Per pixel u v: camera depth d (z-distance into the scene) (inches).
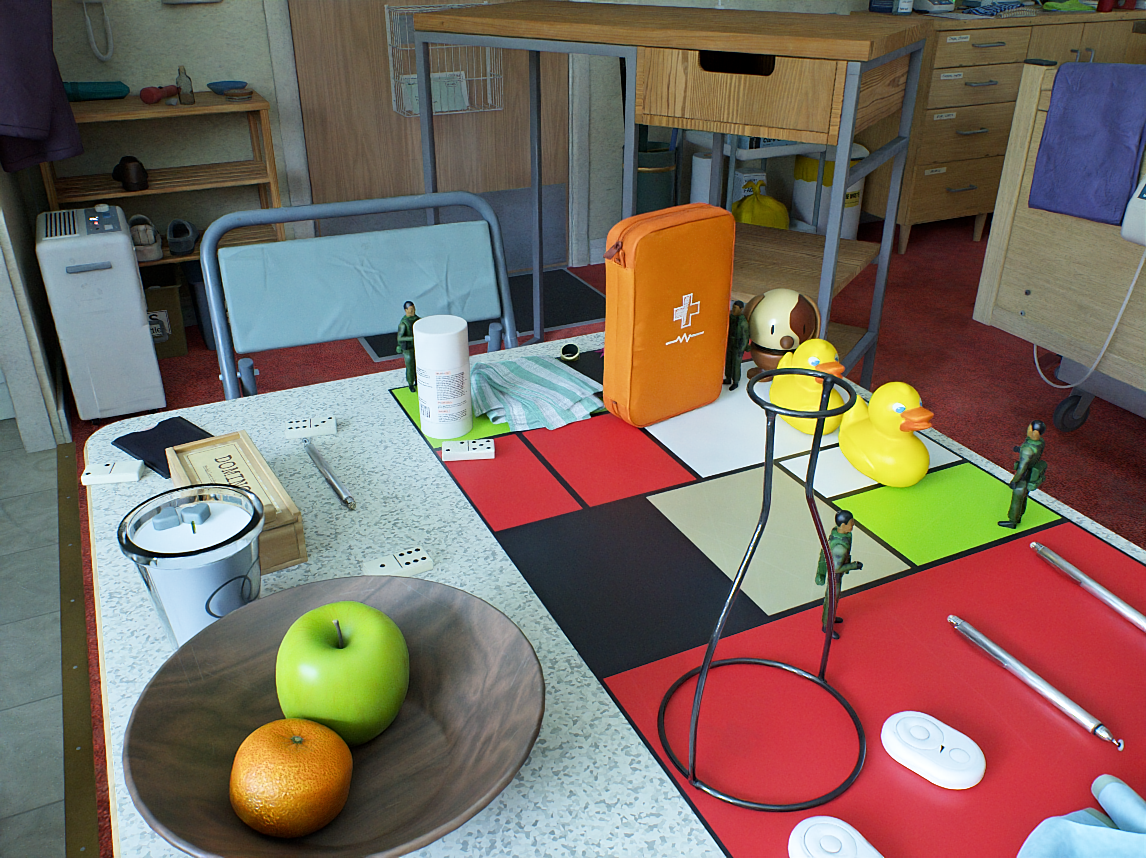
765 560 29.49
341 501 32.11
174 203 118.17
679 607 27.48
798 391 36.24
